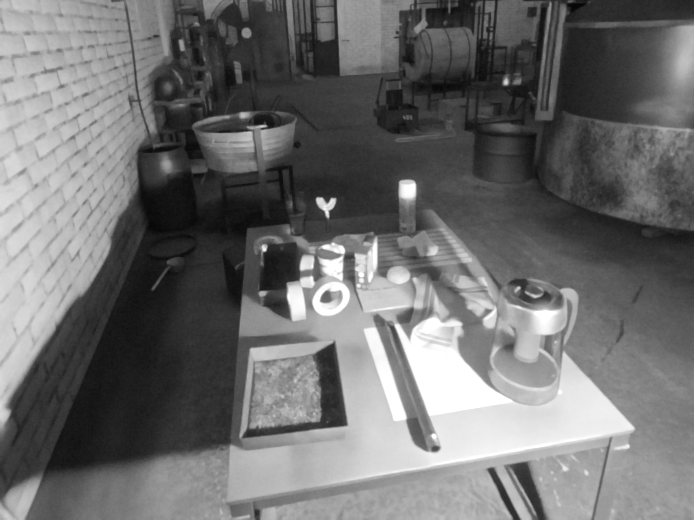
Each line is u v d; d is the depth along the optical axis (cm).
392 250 162.1
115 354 217.6
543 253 290.2
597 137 308.1
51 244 186.5
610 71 290.8
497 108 750.7
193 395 191.0
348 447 87.9
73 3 246.5
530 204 365.8
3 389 140.8
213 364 208.1
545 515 138.7
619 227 319.8
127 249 294.4
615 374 191.0
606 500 95.9
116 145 297.6
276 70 1276.5
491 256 289.6
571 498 143.2
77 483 155.8
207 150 316.7
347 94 976.0
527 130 435.0
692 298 238.2
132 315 247.2
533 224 330.8
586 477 149.4
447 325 119.1
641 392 181.4
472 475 151.9
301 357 111.7
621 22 278.3
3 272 149.0
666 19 259.8
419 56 729.6
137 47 400.0
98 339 225.6
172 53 626.9
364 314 127.6
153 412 183.4
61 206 201.3
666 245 292.5
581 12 325.7
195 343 222.7
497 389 98.3
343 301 128.1
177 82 428.1
